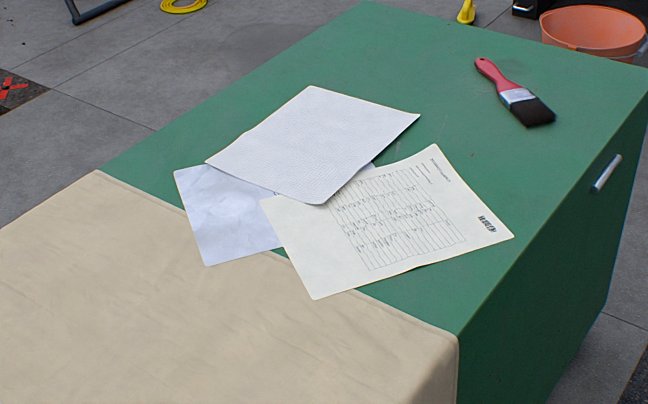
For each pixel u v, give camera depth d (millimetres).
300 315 911
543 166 1124
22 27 3107
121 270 988
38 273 991
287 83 1355
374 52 1432
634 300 1763
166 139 1230
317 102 1296
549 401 1555
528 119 1195
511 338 1087
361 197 1079
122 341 892
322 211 1063
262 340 883
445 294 928
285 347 873
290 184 1115
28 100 2640
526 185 1090
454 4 3082
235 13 3115
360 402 808
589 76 1324
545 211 1043
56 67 2816
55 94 2656
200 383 838
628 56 2190
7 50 2947
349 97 1304
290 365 852
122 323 914
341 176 1119
